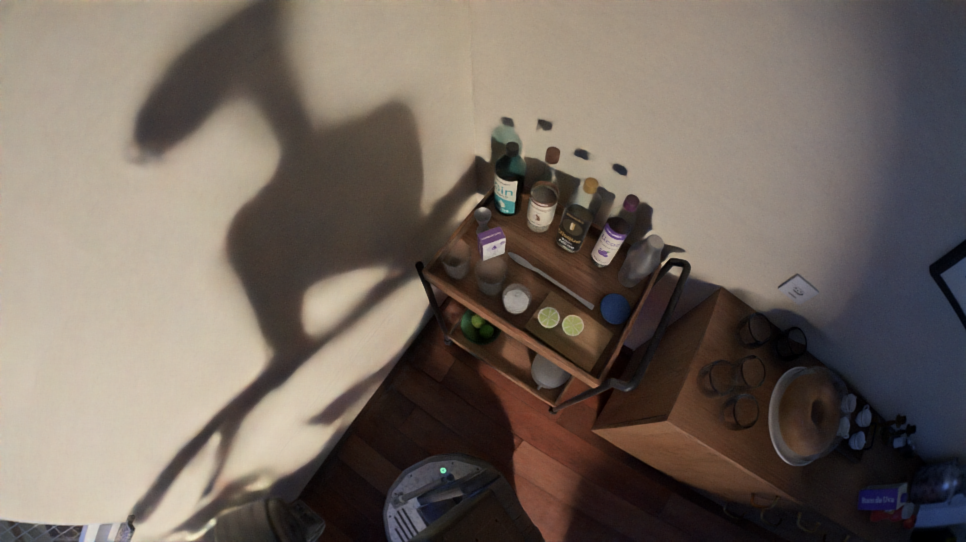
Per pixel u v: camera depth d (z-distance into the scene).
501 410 1.580
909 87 0.229
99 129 0.228
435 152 0.943
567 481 1.452
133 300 0.379
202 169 0.404
